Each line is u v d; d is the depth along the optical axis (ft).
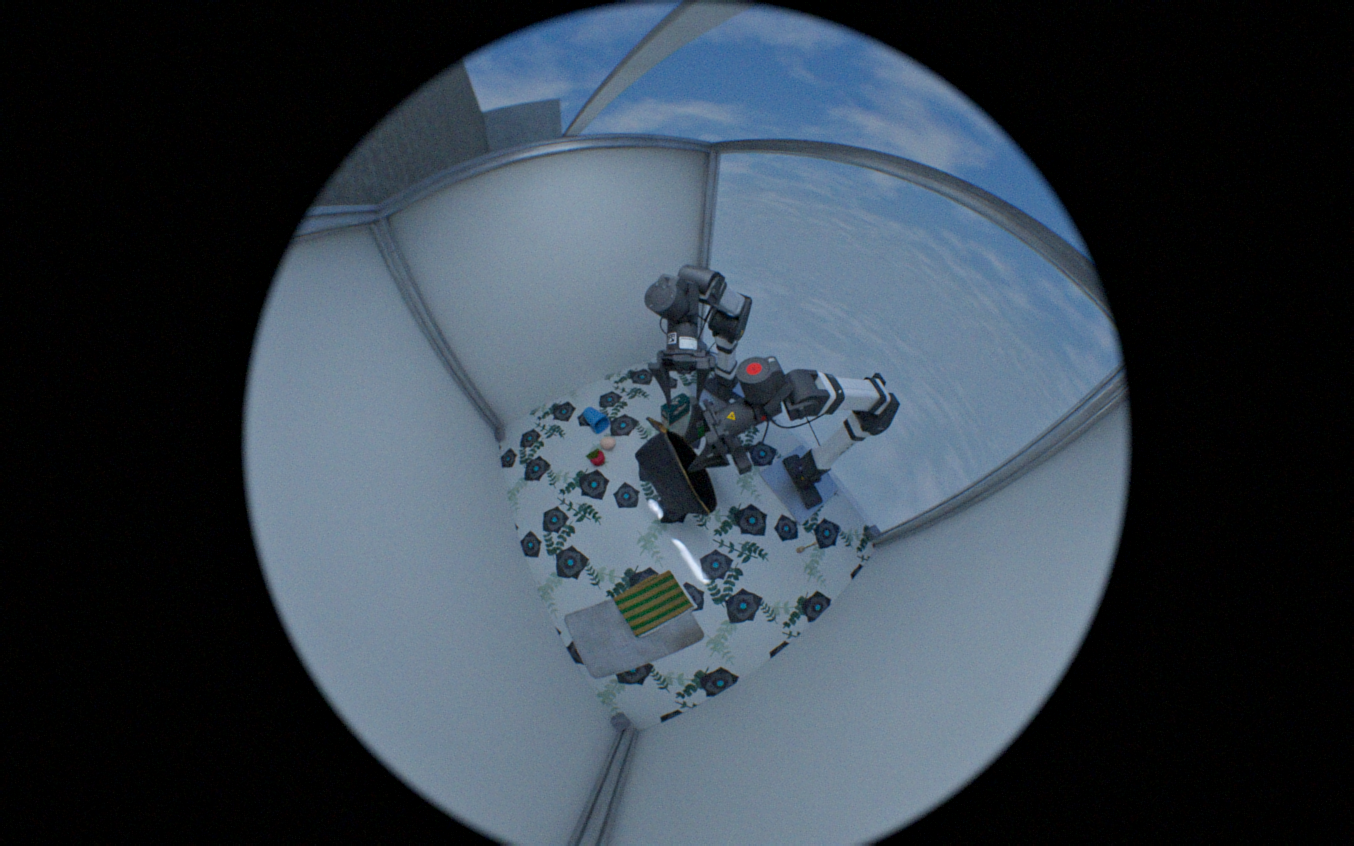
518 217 1.253
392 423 0.800
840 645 1.135
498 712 0.479
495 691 0.578
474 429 2.104
